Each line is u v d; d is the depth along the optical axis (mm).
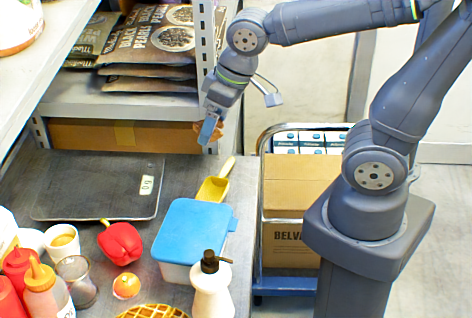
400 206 1108
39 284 870
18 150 1307
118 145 1461
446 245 2245
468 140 2518
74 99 1343
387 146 1024
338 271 1260
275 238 1860
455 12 894
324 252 1216
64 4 1002
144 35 1335
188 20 1480
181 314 1007
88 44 1406
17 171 1306
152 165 1311
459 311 2008
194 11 1150
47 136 1534
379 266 1150
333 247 1188
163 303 1046
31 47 883
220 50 1513
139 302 1048
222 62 1003
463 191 2481
